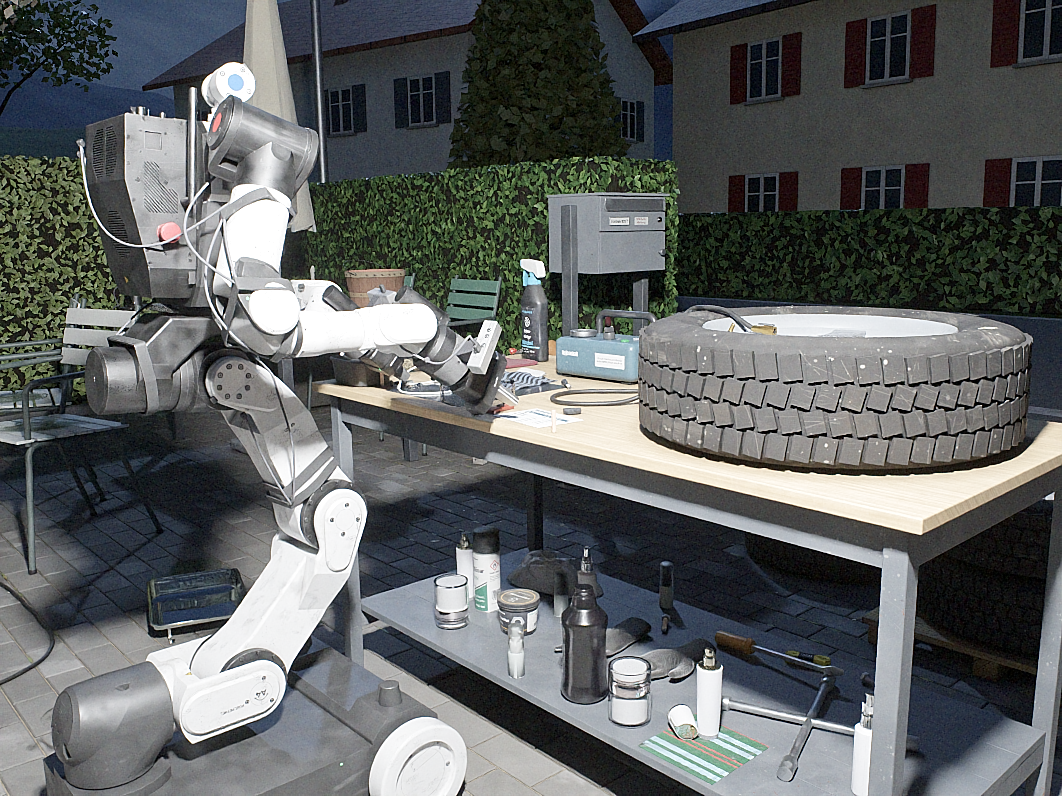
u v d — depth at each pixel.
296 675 1.973
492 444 1.801
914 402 1.290
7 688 2.317
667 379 1.464
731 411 1.371
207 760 1.691
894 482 1.288
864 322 1.731
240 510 3.805
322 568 1.778
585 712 1.786
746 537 3.206
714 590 2.904
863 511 1.186
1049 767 1.692
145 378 1.533
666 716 1.766
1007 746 1.631
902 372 1.276
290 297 1.388
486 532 2.237
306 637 1.816
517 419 1.749
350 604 2.304
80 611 2.801
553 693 1.862
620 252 3.883
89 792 1.558
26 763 1.982
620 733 1.709
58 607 2.828
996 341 1.342
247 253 1.377
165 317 1.566
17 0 5.900
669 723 1.740
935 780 1.537
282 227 1.425
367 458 4.641
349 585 2.295
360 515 1.811
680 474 1.407
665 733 1.704
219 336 6.523
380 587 2.964
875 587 2.889
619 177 4.723
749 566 3.091
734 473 1.351
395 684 1.806
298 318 1.396
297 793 1.639
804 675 1.915
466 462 4.533
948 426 1.304
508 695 2.265
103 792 1.558
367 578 3.042
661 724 1.737
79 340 3.535
